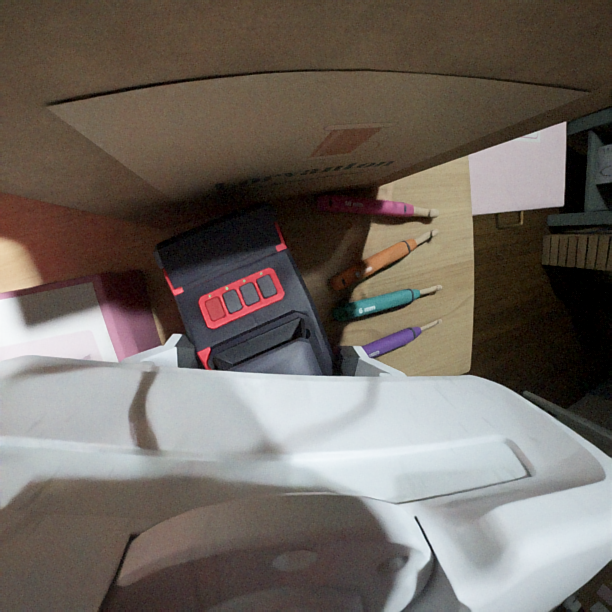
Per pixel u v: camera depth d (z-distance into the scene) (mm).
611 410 1938
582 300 1763
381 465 61
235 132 64
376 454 63
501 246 1341
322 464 59
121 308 159
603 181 1132
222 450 56
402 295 282
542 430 70
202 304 121
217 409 69
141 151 59
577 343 1900
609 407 1974
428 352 334
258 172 112
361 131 82
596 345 2039
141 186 88
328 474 57
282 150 88
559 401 2057
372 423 72
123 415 59
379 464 61
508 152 481
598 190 1193
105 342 146
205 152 72
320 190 216
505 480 58
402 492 53
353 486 54
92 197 82
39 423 51
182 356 117
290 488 52
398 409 80
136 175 76
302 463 59
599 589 953
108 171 66
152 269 219
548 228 1434
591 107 80
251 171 107
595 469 51
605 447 1646
